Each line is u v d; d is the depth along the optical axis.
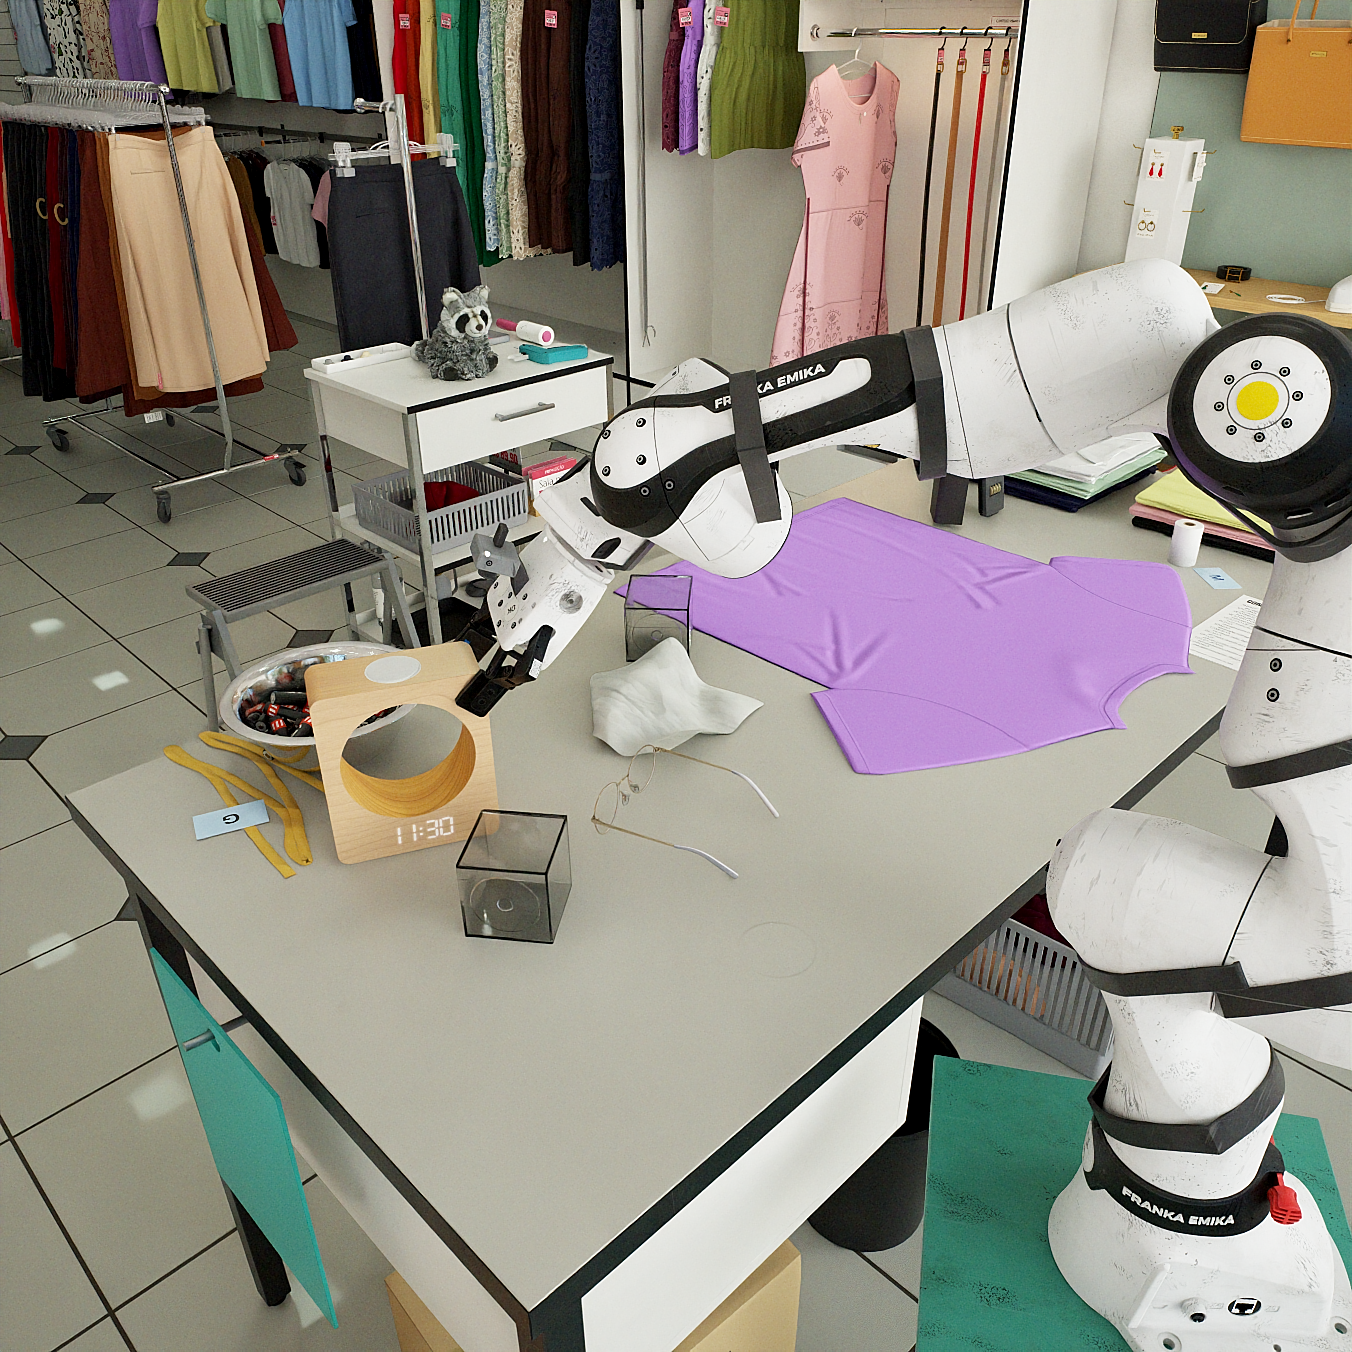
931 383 0.729
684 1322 1.016
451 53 4.462
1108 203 3.293
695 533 0.846
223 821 1.104
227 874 1.039
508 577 1.018
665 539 0.850
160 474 4.475
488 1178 0.764
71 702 2.967
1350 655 0.671
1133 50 3.096
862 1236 1.601
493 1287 0.713
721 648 1.408
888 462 3.623
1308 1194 0.873
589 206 4.183
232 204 3.791
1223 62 2.850
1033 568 1.598
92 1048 1.959
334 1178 1.131
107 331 3.783
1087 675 1.335
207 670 2.519
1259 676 0.689
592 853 1.063
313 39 5.173
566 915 0.989
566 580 0.957
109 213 3.627
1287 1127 1.006
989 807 1.121
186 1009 0.983
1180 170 2.894
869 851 1.063
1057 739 1.222
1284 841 1.965
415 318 2.978
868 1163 1.503
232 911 0.995
